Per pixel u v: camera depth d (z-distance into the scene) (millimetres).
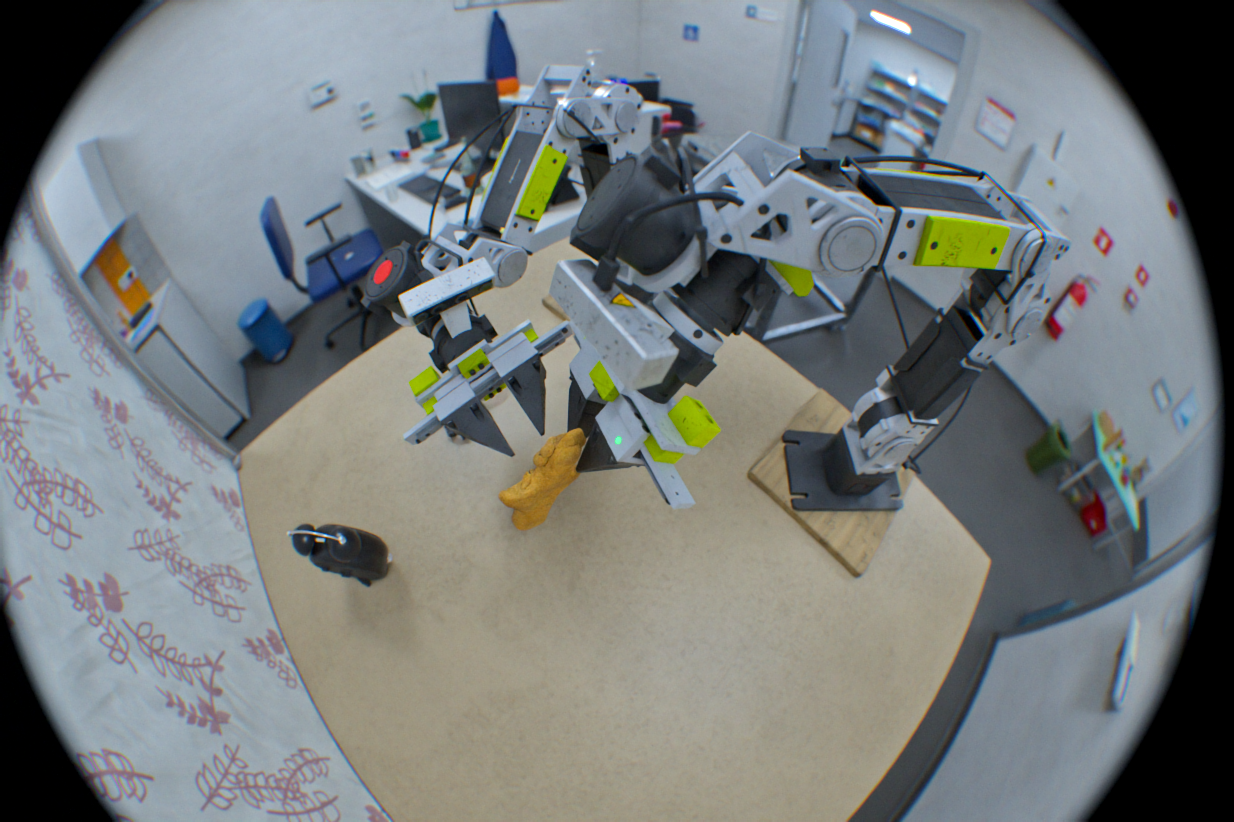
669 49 2093
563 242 860
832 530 475
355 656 401
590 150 439
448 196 1262
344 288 1487
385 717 360
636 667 411
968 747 608
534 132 362
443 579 468
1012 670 684
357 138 1553
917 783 685
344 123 1421
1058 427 1188
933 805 511
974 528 1253
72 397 126
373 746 334
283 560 464
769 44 1575
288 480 539
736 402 611
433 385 360
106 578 121
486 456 565
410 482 542
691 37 1889
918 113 3534
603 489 537
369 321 1984
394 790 302
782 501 505
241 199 1239
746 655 412
